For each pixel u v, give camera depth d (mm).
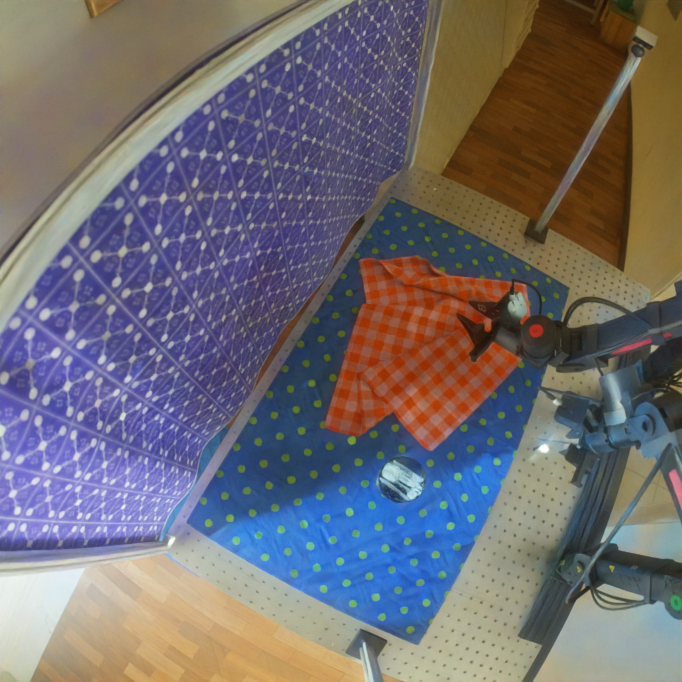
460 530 745
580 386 860
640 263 1668
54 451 349
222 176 435
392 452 805
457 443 811
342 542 737
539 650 635
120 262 339
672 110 1649
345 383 856
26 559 312
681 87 1544
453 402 842
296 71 430
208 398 674
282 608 683
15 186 547
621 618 728
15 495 312
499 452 804
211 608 1326
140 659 1210
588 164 2264
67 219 231
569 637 874
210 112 355
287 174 561
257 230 579
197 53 768
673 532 736
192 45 738
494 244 1002
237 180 467
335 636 663
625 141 2423
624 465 789
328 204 752
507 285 952
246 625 1307
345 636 663
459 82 1733
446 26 1310
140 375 467
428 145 1696
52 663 1140
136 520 610
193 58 768
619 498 1485
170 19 635
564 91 2620
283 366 870
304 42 405
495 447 807
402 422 826
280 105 449
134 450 519
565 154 2283
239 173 462
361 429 820
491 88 2398
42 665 1126
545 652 634
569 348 666
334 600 692
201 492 767
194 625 1293
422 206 1042
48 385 324
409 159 1077
